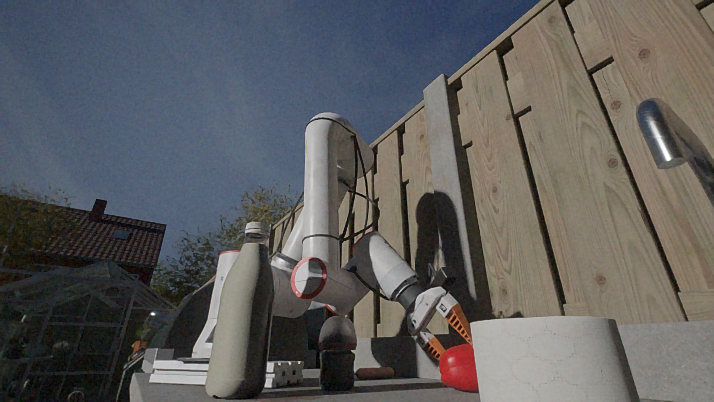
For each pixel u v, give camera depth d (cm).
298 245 82.9
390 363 91.3
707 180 39.8
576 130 70.3
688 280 52.6
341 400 43.6
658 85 59.6
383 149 136.2
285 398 44.6
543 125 77.2
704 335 42.4
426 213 104.5
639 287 55.1
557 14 81.0
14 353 443.8
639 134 63.0
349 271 69.1
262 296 49.4
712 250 48.9
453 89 110.4
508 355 24.0
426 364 80.4
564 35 78.0
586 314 62.1
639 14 65.1
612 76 69.7
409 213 116.8
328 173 71.5
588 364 21.8
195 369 61.8
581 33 76.2
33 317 642.3
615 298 57.6
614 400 21.1
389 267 65.7
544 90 79.1
